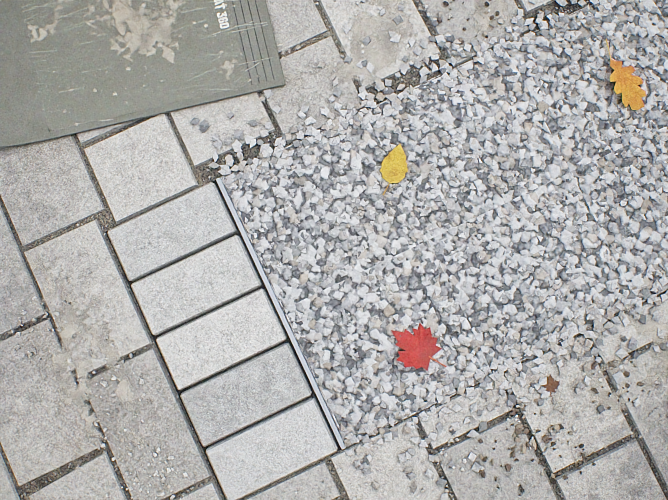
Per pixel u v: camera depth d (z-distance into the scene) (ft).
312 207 3.163
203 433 3.064
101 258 3.166
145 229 3.154
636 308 3.145
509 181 3.178
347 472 3.080
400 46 3.270
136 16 3.251
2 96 3.181
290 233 3.148
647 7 3.268
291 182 3.173
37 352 3.129
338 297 3.121
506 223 3.160
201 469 3.075
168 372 3.139
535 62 3.239
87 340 3.128
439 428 3.084
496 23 3.269
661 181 3.183
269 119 3.238
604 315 3.140
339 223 3.155
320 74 3.257
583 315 3.142
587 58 3.237
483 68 3.253
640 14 3.264
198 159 3.217
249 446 3.066
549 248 3.148
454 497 3.085
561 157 3.190
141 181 3.199
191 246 3.148
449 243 3.147
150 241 3.149
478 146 3.192
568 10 3.309
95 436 3.096
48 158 3.212
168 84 3.221
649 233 3.156
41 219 3.185
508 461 3.093
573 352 3.141
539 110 3.211
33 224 3.182
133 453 3.080
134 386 3.110
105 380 3.111
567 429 3.106
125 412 3.097
